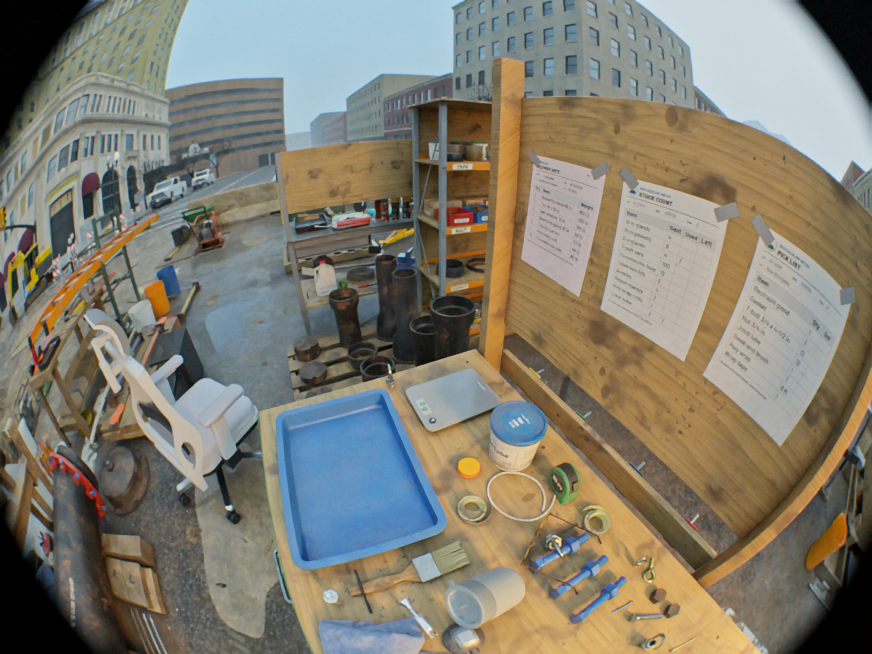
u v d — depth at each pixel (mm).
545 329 834
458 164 1761
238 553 1081
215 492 1344
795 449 252
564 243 695
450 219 1941
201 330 2697
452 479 670
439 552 514
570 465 611
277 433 695
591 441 763
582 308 696
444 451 735
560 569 478
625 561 466
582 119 536
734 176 309
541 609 411
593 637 337
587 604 403
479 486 654
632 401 611
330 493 620
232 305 3120
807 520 632
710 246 389
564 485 585
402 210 2648
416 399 856
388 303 2269
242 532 1186
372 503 608
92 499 704
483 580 400
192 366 1919
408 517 584
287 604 922
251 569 1028
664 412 536
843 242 130
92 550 383
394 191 2291
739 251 342
